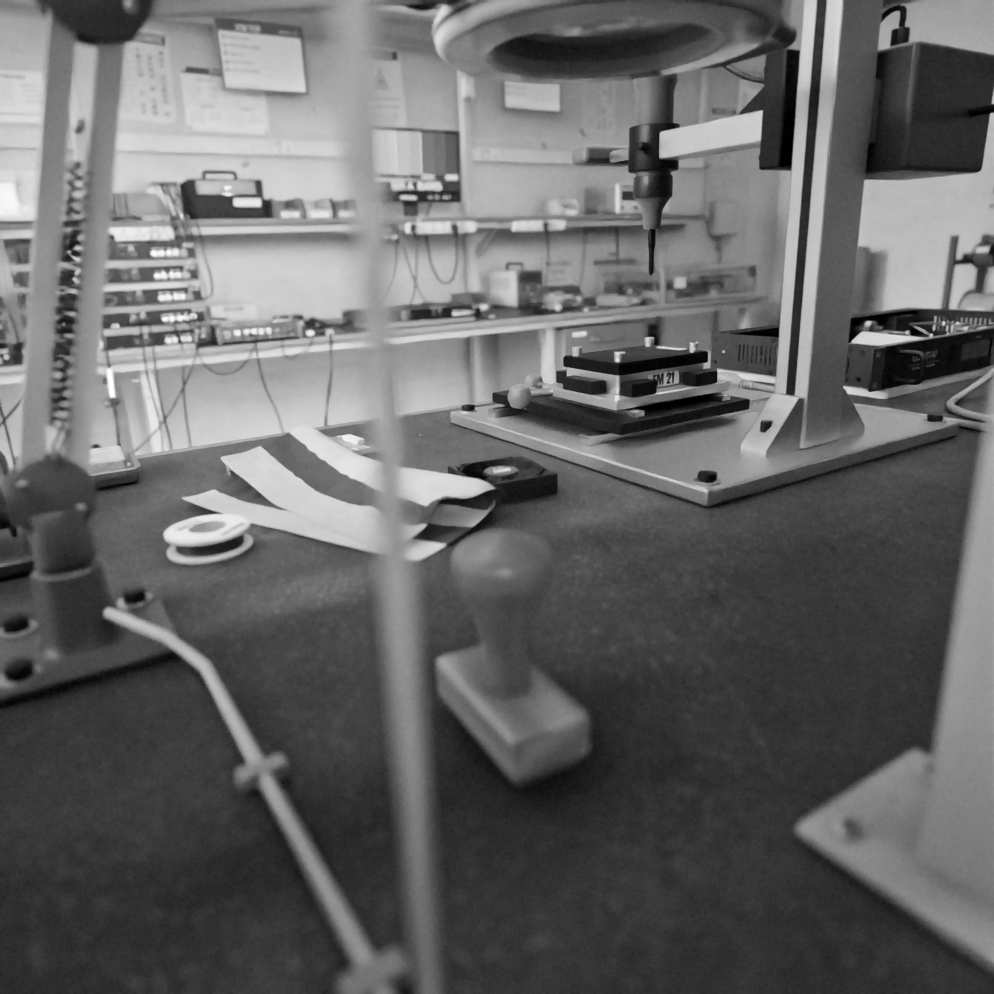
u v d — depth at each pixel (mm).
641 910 195
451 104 3308
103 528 496
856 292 3998
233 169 2905
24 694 300
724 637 328
